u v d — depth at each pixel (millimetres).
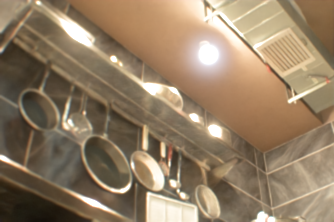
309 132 3403
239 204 2864
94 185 1837
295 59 2576
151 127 2301
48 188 929
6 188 935
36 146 1638
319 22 3232
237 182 2974
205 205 2521
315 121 3315
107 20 2337
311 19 3201
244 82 2885
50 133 1735
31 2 1558
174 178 2380
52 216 1061
